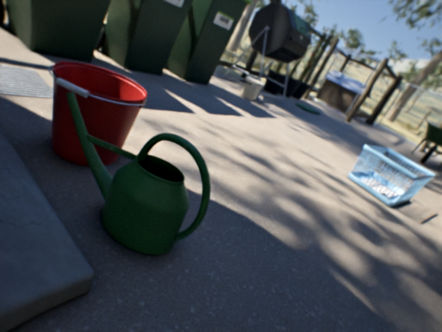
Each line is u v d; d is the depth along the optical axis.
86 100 0.795
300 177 1.655
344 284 0.939
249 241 0.932
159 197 0.654
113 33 2.165
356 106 5.074
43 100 1.196
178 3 2.107
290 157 1.915
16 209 0.597
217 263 0.788
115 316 0.553
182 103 1.984
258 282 0.790
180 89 2.300
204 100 2.312
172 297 0.641
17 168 0.702
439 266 1.368
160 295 0.633
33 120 1.033
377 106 6.395
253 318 0.680
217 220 0.959
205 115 1.962
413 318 0.936
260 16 3.331
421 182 1.936
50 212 0.628
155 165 0.754
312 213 1.305
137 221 0.671
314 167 1.936
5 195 0.617
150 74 2.321
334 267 1.002
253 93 3.125
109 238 0.712
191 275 0.716
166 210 0.660
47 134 0.993
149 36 2.116
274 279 0.826
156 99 1.824
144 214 0.661
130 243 0.698
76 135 0.856
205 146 1.479
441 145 4.479
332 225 1.282
